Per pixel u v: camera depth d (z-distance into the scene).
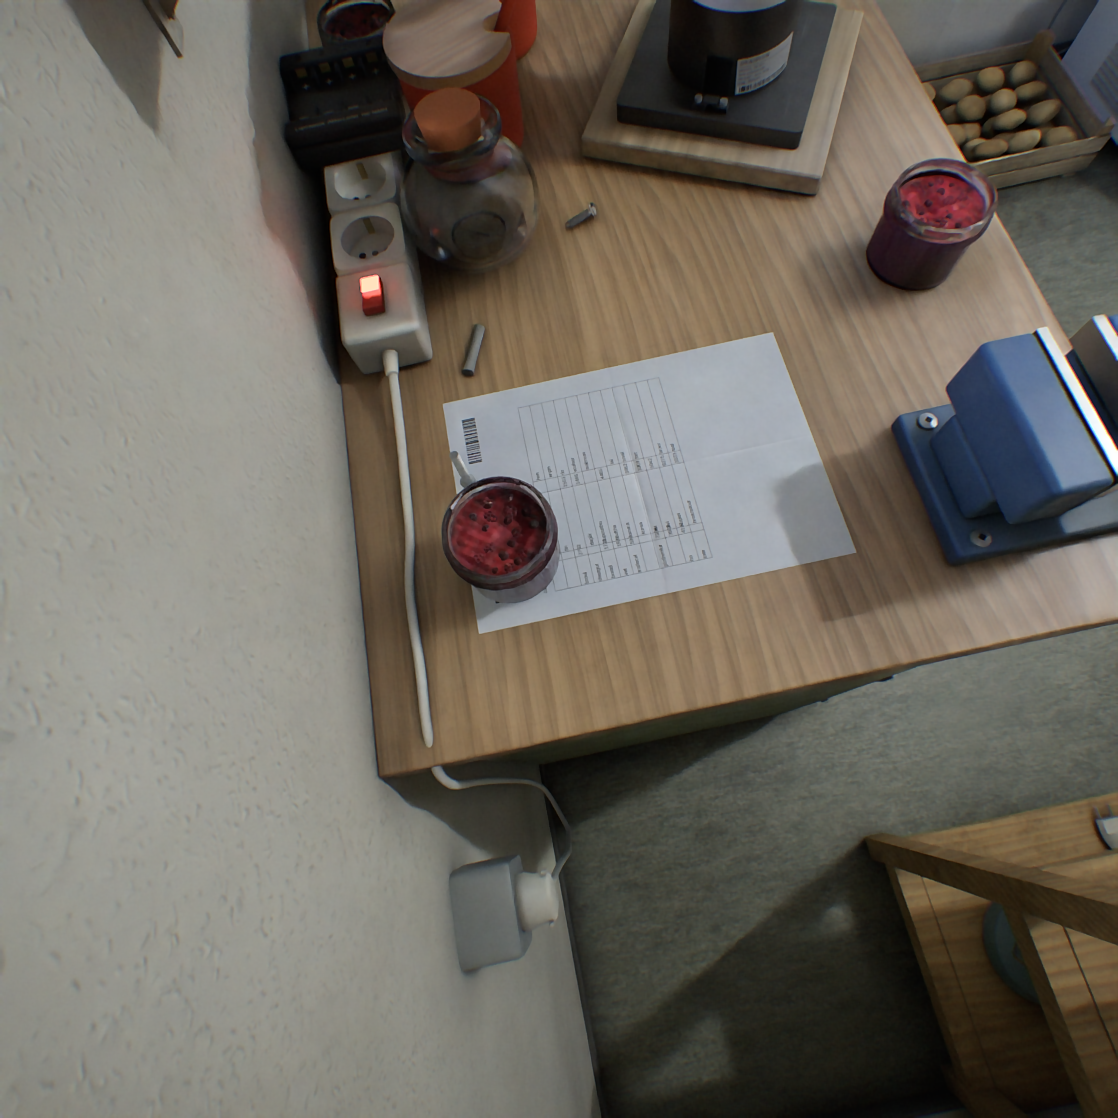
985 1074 0.935
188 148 0.317
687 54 0.488
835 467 0.428
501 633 0.408
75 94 0.236
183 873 0.205
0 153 0.194
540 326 0.483
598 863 1.152
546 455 0.447
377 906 0.345
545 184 0.529
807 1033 1.048
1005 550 0.387
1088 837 1.023
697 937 1.103
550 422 0.455
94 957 0.166
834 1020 1.051
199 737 0.227
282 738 0.284
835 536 0.412
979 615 0.390
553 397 0.462
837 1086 1.022
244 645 0.270
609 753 1.212
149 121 0.285
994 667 1.212
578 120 0.551
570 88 0.564
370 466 0.455
